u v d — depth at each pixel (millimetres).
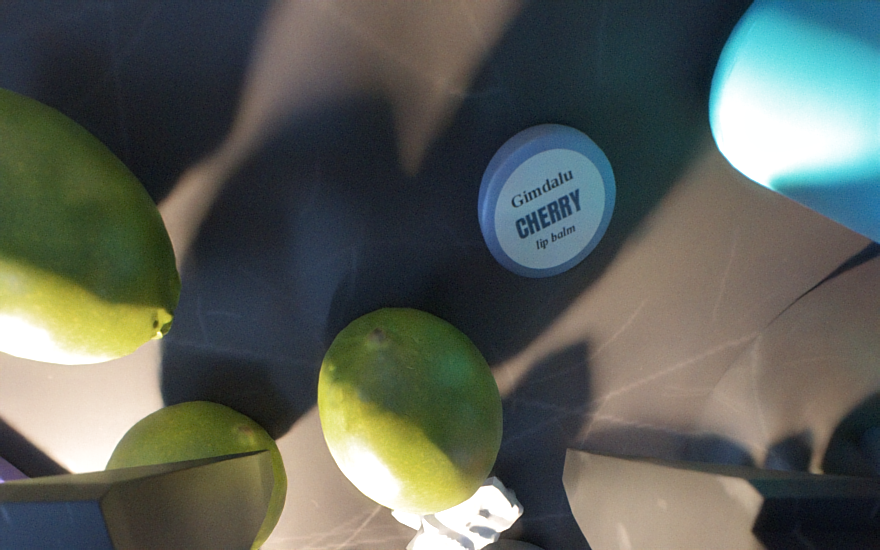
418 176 173
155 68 152
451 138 166
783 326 206
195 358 212
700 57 156
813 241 192
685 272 197
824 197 122
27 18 143
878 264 190
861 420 171
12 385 216
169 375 216
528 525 283
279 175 171
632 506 129
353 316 203
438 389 166
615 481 136
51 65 150
